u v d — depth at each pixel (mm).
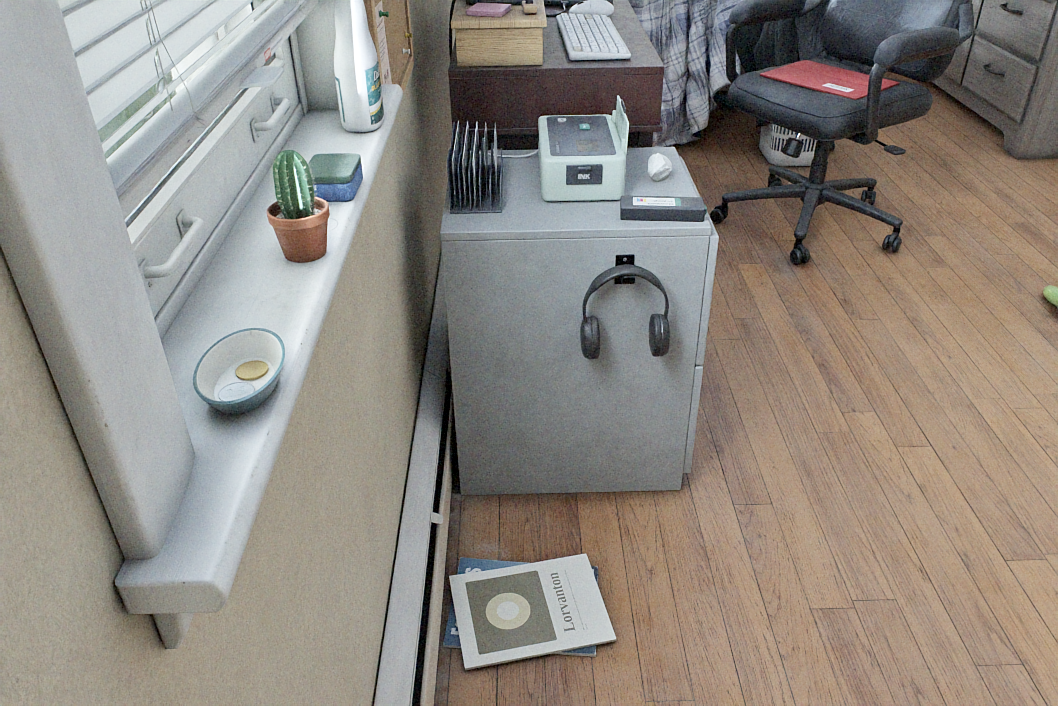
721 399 2131
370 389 1248
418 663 1382
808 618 1568
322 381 951
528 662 1497
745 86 2715
